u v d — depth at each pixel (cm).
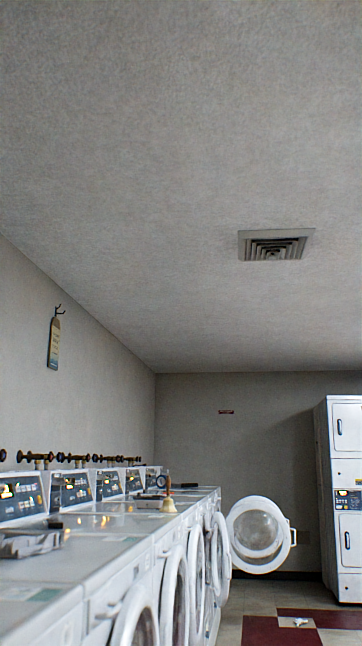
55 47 150.9
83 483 281.6
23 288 299.4
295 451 656.3
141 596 126.5
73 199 238.3
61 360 356.3
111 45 150.0
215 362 626.1
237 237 277.5
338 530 523.5
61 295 359.6
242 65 157.2
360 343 521.9
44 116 181.1
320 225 262.9
